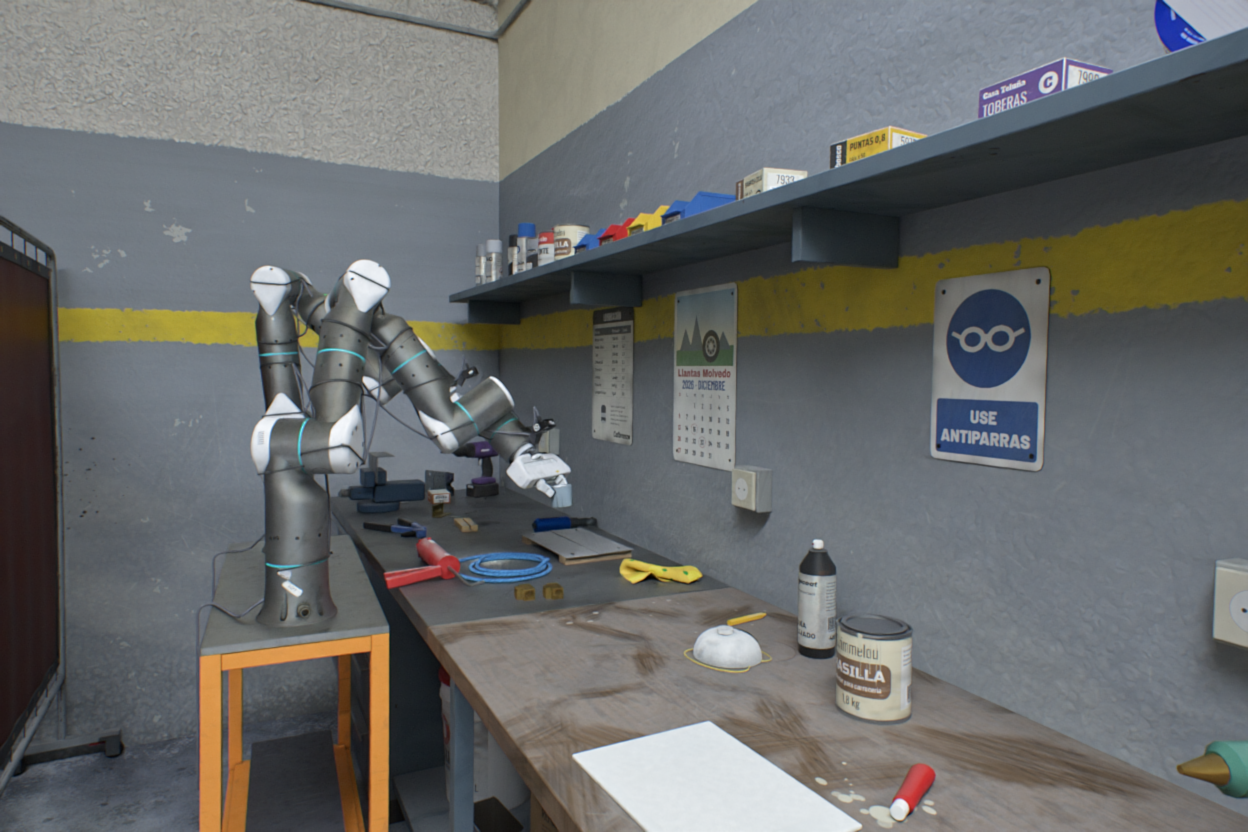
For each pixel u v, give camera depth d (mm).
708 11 2016
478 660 1440
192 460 3124
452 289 3520
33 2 2858
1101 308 1126
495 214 3587
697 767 1048
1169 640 1056
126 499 3039
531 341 3235
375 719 1689
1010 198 1251
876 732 1171
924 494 1410
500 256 3188
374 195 3362
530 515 2865
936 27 1378
